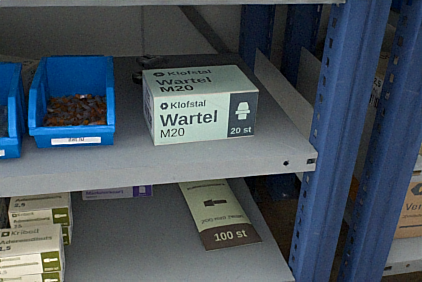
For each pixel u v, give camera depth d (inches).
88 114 27.03
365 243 29.70
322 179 26.51
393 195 28.18
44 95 26.49
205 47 40.41
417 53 23.89
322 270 29.98
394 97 25.30
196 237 33.24
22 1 19.06
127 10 37.60
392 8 29.29
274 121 28.74
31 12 36.18
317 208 27.47
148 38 39.02
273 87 34.84
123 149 25.20
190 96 24.84
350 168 26.54
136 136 26.46
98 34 38.02
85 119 26.30
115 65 35.51
